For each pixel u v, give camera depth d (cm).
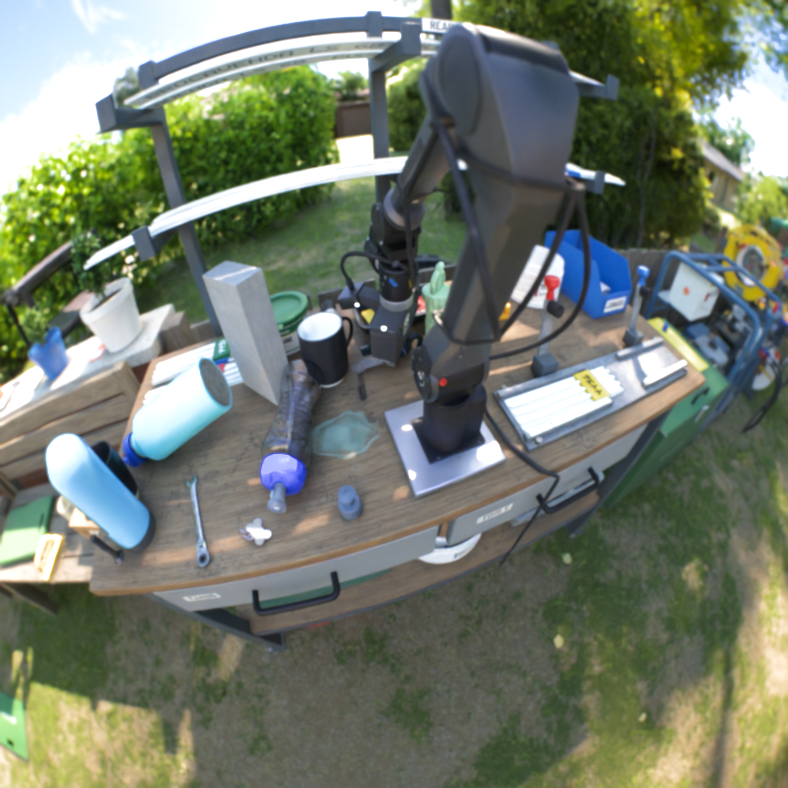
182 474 44.8
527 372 56.5
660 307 137.3
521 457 44.3
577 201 17.1
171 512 40.1
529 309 71.2
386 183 61.2
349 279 52.2
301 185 43.0
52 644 66.1
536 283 23.3
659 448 82.6
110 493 29.7
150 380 61.9
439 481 41.6
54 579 56.8
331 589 79.6
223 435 50.1
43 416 67.7
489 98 13.1
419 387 38.7
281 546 37.3
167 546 36.3
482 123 14.5
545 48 12.8
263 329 45.9
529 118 13.9
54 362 76.2
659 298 126.7
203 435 50.3
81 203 197.0
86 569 62.0
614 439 45.6
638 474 92.2
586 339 62.7
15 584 59.3
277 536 38.2
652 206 271.3
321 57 37.1
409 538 44.7
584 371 53.5
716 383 88.1
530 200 16.7
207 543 37.2
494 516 50.8
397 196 33.4
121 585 31.3
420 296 74.0
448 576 80.9
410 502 41.0
